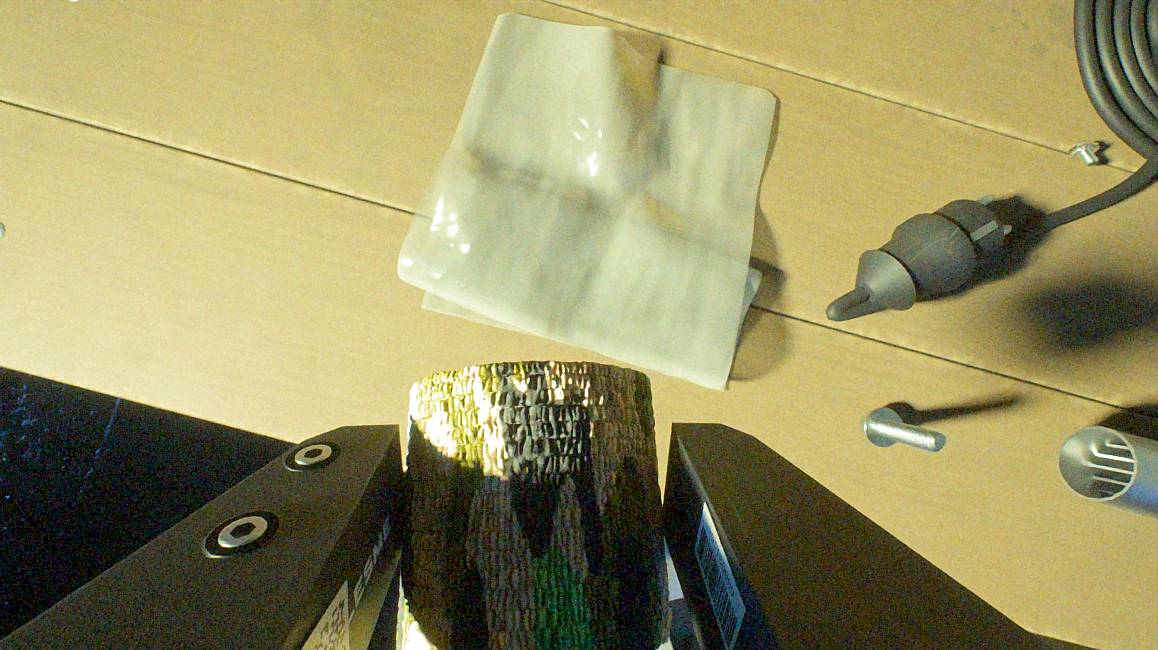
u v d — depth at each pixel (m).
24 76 0.264
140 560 0.061
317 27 0.271
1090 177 0.286
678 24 0.280
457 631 0.076
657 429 0.270
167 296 0.262
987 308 0.281
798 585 0.062
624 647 0.078
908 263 0.243
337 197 0.268
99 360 0.259
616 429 0.090
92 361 0.259
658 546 0.093
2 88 0.263
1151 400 0.282
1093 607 0.276
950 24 0.286
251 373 0.262
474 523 0.080
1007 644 0.055
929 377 0.277
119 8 0.267
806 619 0.057
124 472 1.097
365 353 0.265
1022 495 0.277
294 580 0.059
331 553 0.063
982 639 0.056
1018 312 0.281
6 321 0.258
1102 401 0.284
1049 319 0.282
